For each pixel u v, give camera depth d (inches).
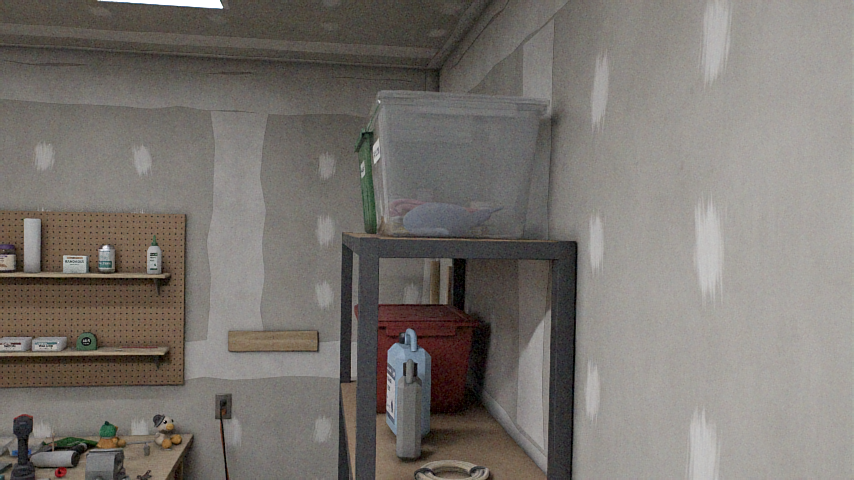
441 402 85.46
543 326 66.83
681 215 41.66
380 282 128.32
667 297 43.18
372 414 55.85
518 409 74.73
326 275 126.76
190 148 122.49
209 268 123.55
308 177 125.78
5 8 96.55
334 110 126.15
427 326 82.98
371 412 55.83
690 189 40.69
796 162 31.64
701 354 39.25
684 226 41.29
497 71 86.12
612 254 51.40
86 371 119.93
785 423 32.11
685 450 40.79
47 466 104.81
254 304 124.89
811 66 30.77
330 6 92.86
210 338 123.87
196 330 123.50
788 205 32.14
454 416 84.07
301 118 125.31
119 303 120.46
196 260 123.17
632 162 48.33
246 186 124.11
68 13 98.31
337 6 92.83
